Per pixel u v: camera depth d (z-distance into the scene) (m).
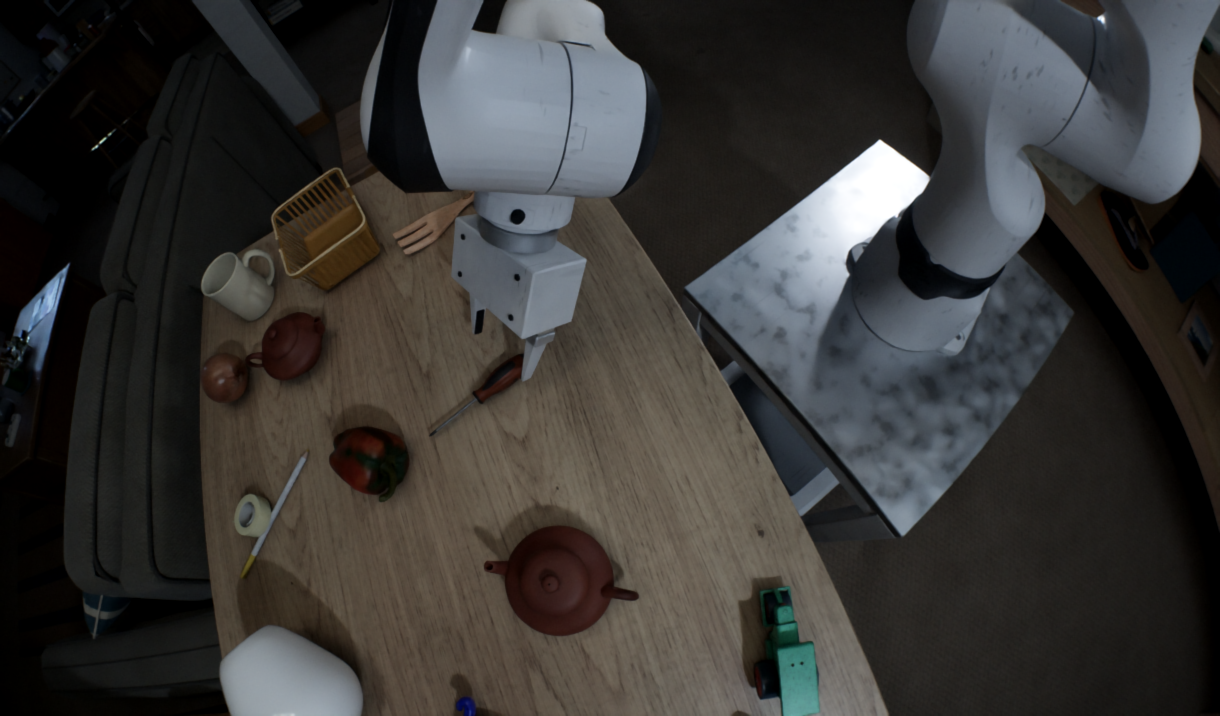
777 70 1.607
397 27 0.172
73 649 0.687
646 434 0.467
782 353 0.488
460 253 0.447
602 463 0.467
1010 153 0.223
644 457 0.457
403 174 0.241
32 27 3.198
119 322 0.716
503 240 0.385
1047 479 0.768
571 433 0.490
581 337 0.535
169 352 0.729
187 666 0.611
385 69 0.196
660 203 1.481
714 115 1.586
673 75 1.740
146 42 1.533
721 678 0.345
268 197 1.352
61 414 1.515
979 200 0.266
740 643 0.354
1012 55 0.173
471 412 0.534
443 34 0.173
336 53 2.725
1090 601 0.578
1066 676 0.526
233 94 1.359
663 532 0.420
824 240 0.528
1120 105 0.125
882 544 0.884
